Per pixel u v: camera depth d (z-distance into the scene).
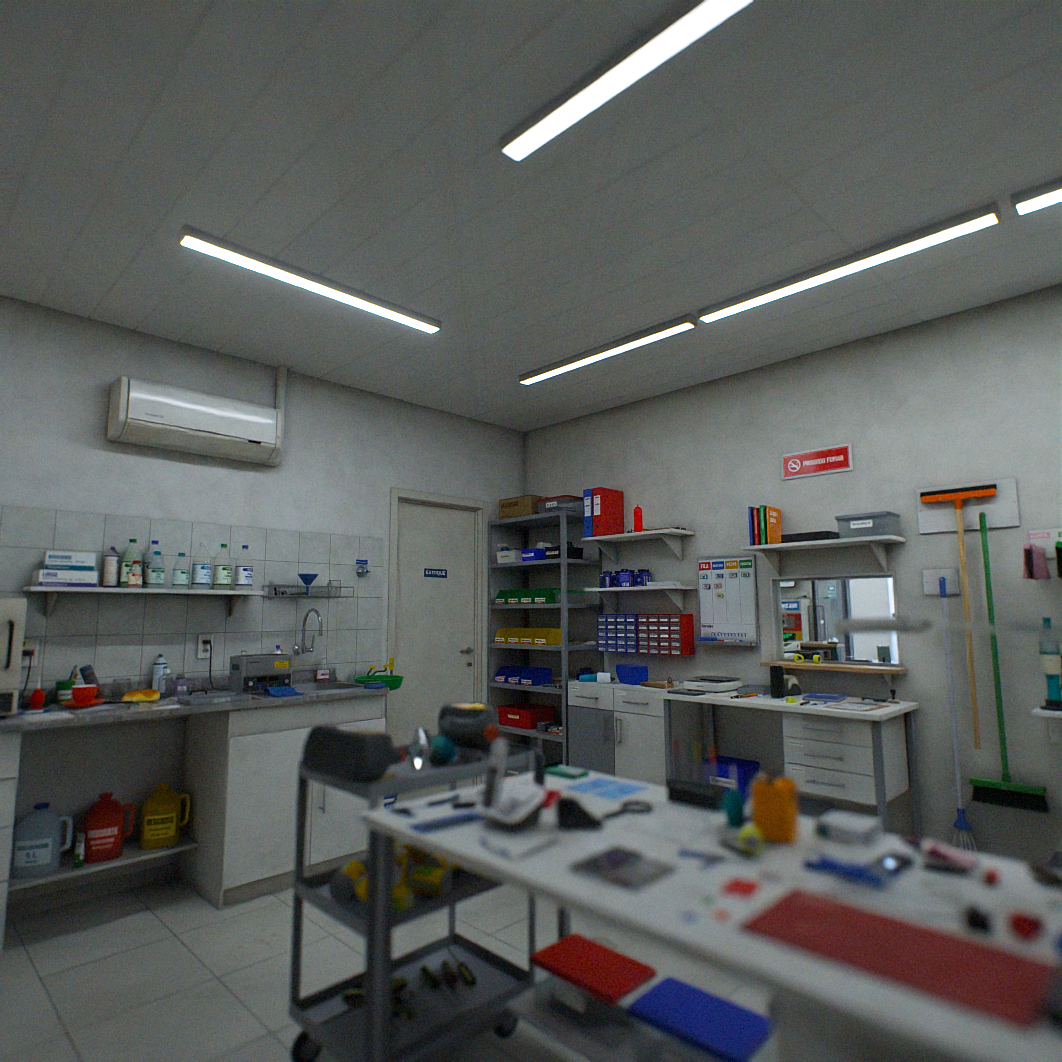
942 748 3.149
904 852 1.389
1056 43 1.721
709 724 3.954
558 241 2.628
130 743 3.247
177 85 1.845
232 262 2.776
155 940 2.678
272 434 3.687
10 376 3.050
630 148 2.103
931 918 1.090
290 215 2.450
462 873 2.142
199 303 3.141
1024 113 1.963
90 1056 1.976
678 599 4.160
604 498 4.455
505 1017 1.874
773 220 2.492
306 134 2.036
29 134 2.032
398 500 4.534
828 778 3.016
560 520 4.478
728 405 4.108
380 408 4.447
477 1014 1.942
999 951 0.976
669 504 4.350
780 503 3.818
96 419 3.276
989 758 3.017
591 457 4.862
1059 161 2.172
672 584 4.085
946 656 3.115
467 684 4.827
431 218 2.472
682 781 1.757
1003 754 2.923
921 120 1.987
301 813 2.038
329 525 4.104
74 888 3.036
